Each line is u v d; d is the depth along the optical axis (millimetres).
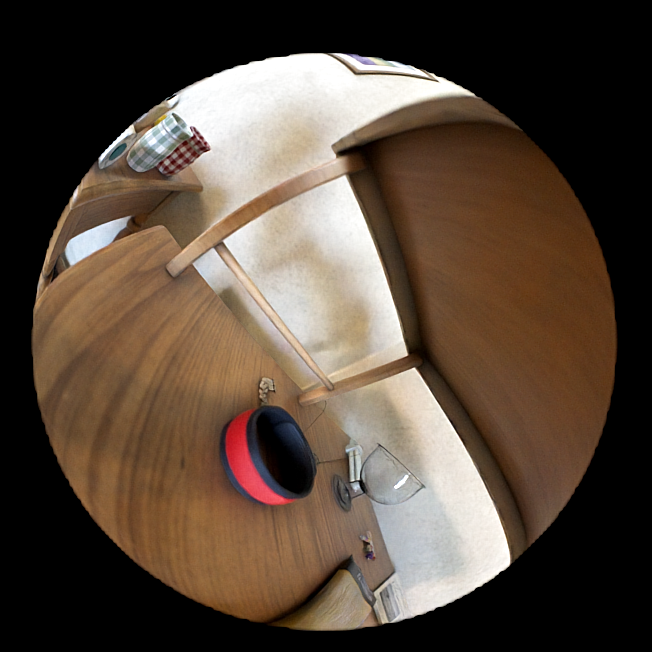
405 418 595
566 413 64
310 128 348
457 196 94
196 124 263
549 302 66
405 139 93
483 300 128
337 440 471
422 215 144
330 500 273
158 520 66
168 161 186
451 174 85
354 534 263
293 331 699
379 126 75
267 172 406
